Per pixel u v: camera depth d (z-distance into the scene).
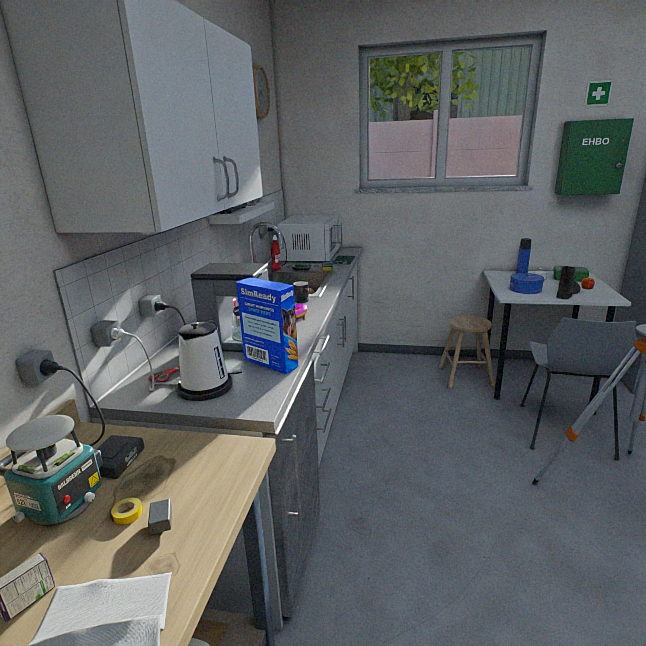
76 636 0.742
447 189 3.295
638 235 3.095
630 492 2.251
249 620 1.485
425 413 2.973
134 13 1.082
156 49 1.178
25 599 0.815
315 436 1.966
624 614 1.679
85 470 1.029
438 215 3.378
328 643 1.620
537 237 3.304
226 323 1.852
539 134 3.067
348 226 3.532
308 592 1.808
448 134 3.274
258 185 1.993
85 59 1.105
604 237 3.220
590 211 3.177
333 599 1.776
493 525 2.089
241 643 1.417
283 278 2.952
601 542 1.981
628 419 2.829
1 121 1.113
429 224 3.413
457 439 2.702
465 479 2.380
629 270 3.205
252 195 1.923
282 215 3.530
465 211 3.332
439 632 1.642
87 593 0.841
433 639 1.620
